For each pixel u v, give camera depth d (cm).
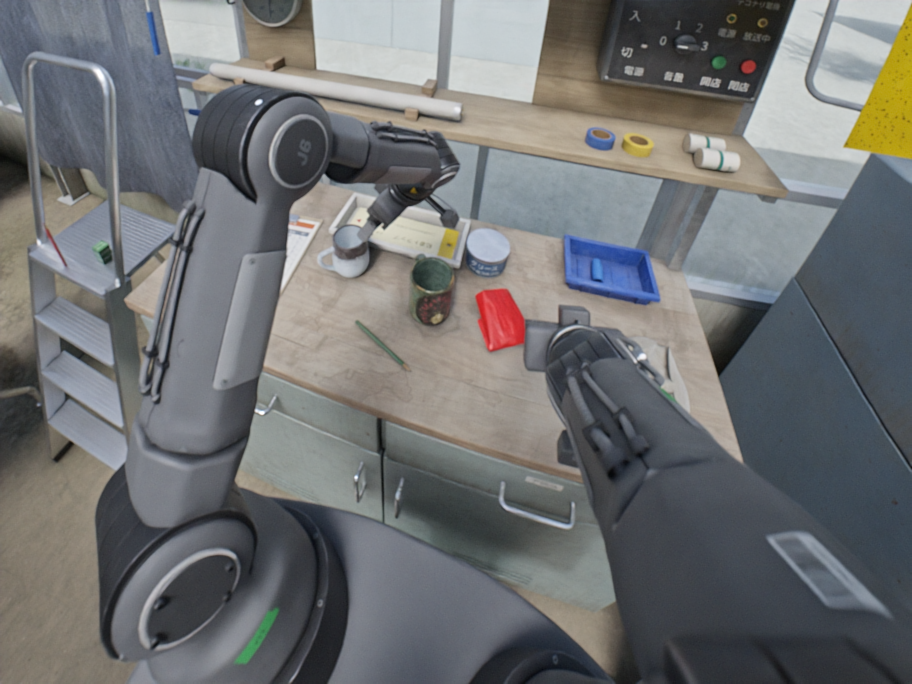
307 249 92.3
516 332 72.2
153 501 23.4
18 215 202.1
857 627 6.2
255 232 27.9
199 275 26.6
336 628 29.5
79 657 71.9
